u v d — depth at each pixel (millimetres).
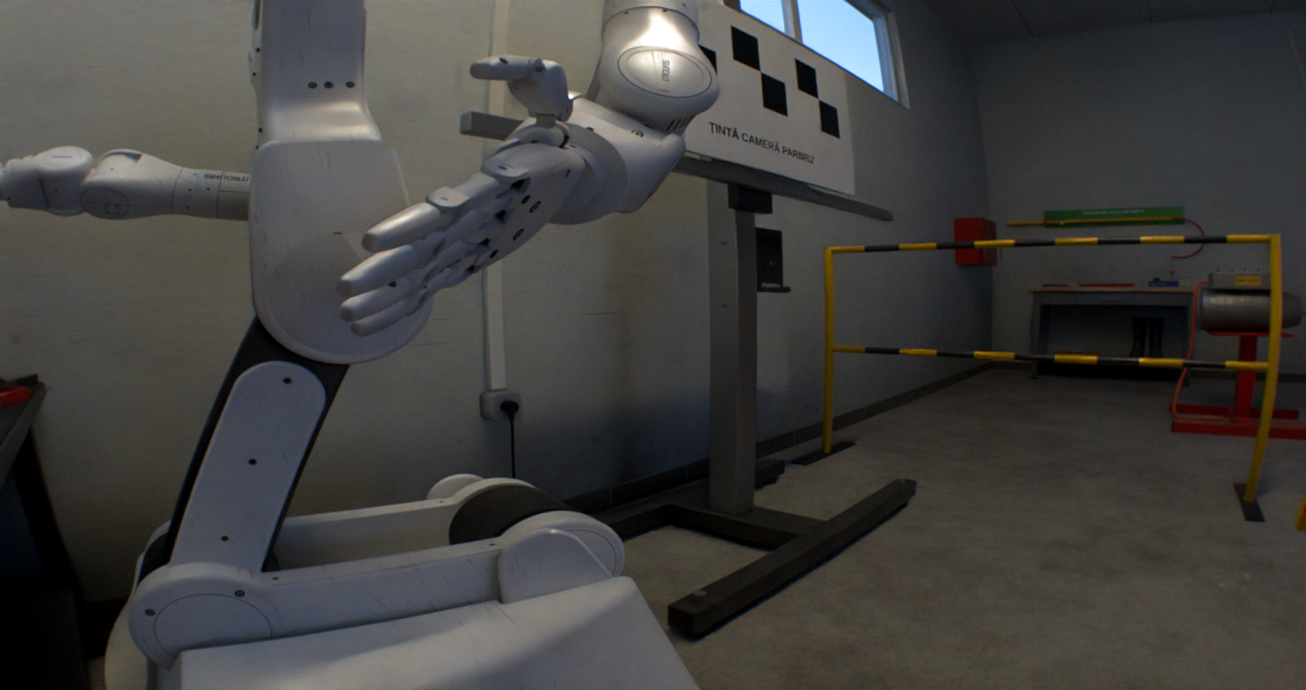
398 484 1285
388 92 1220
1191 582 940
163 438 939
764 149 1364
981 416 2882
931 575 1184
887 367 3126
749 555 1370
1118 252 4046
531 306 1533
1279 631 672
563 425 1618
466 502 729
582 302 1650
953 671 800
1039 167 4389
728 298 1436
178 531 459
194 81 928
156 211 647
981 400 3338
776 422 2360
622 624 585
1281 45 2847
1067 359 1700
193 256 974
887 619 1009
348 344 507
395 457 1282
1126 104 3816
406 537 699
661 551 1411
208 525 466
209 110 959
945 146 3873
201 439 480
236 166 1014
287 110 494
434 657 452
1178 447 1976
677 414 1941
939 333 3736
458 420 1395
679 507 1551
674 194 1892
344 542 656
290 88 499
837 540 1320
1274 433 1900
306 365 528
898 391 3262
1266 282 2020
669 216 1880
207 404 1001
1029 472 1880
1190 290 3286
